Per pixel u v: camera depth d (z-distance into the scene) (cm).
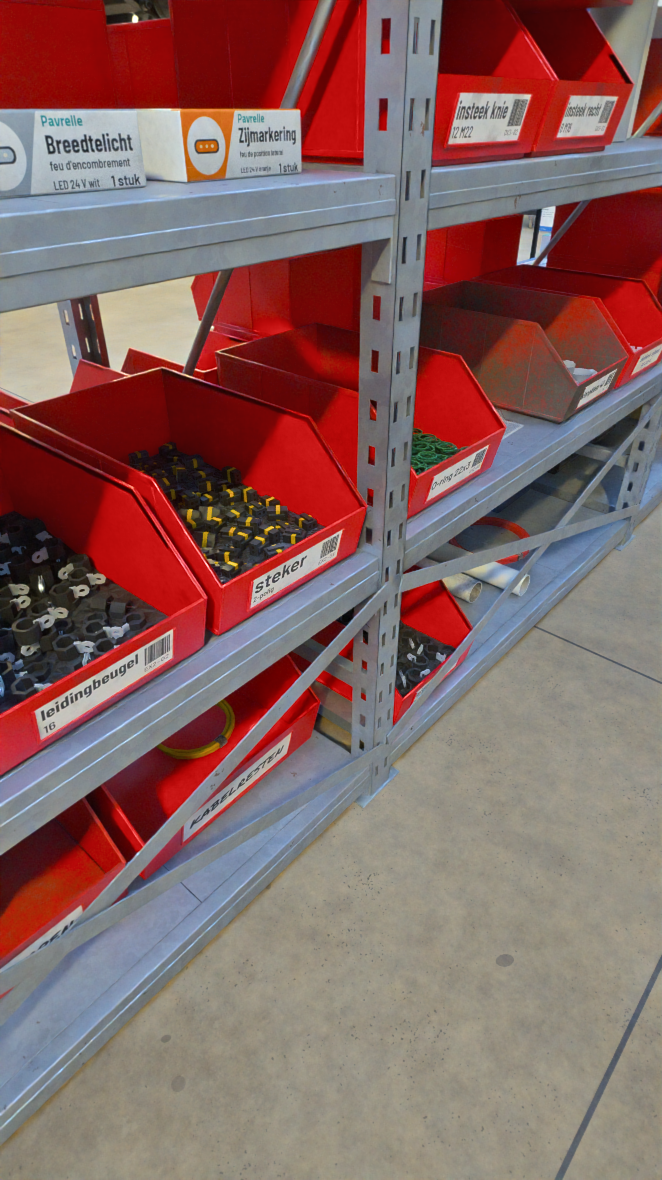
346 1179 66.9
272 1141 69.3
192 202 44.3
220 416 85.0
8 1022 72.0
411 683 110.8
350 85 62.9
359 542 80.5
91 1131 70.0
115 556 68.7
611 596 146.6
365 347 67.5
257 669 69.4
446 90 59.3
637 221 141.1
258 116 53.0
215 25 69.8
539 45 88.4
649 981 82.0
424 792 104.7
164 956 77.6
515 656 130.6
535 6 81.4
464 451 86.9
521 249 505.5
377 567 79.9
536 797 103.9
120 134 45.5
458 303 135.5
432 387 98.2
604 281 138.5
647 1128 70.2
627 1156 68.3
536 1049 76.1
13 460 74.9
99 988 74.8
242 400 80.8
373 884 92.3
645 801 103.3
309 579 74.5
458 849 96.6
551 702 120.5
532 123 71.7
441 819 100.7
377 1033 77.4
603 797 103.9
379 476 73.8
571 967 83.4
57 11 65.4
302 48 60.1
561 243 152.7
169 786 95.9
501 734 114.3
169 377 88.6
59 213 38.3
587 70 86.2
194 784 96.2
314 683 114.3
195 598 61.8
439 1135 69.7
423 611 119.7
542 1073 74.2
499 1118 70.9
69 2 65.9
